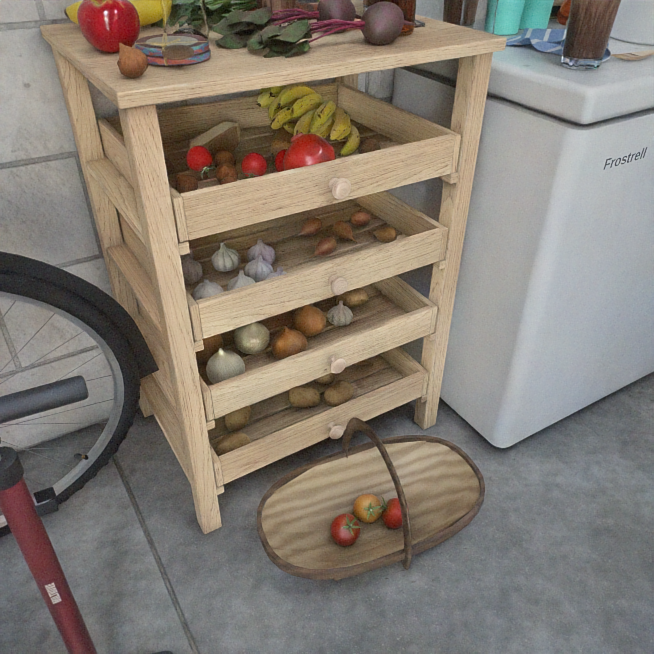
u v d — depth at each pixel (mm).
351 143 1166
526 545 1265
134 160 804
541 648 1099
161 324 989
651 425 1547
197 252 1235
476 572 1215
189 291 1118
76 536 1275
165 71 818
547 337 1258
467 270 1315
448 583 1195
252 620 1134
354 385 1465
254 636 1110
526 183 1102
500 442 1412
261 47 892
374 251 1122
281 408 1400
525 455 1462
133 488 1375
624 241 1222
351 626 1126
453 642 1105
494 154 1148
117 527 1292
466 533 1286
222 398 1109
